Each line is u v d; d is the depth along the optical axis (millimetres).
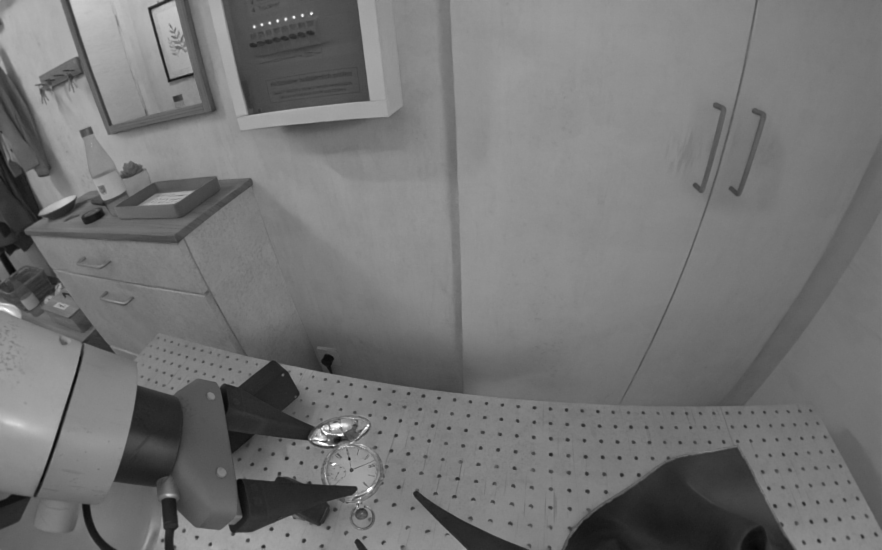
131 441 123
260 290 887
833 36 367
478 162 667
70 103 776
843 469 315
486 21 515
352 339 1097
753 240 617
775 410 421
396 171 734
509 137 626
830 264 609
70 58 687
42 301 1271
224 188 771
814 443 359
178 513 377
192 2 575
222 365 612
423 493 414
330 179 776
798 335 745
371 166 738
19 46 681
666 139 557
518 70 553
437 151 691
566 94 558
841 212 522
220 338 781
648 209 642
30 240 1262
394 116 665
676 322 787
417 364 1105
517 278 808
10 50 692
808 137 471
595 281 768
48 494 90
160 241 613
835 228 544
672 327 798
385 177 747
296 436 245
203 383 194
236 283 793
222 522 140
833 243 581
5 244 1133
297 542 360
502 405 524
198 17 594
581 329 861
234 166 803
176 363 616
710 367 853
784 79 434
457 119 626
